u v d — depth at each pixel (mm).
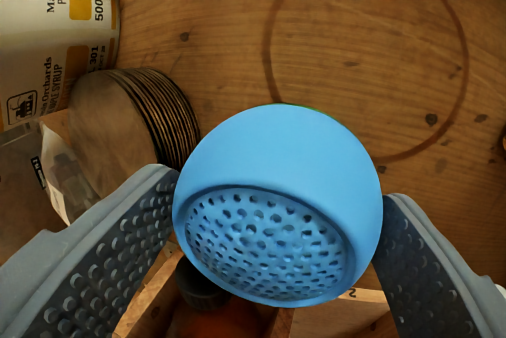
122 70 80
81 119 87
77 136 96
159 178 53
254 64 85
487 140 57
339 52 71
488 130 55
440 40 52
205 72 93
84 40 76
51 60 63
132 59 103
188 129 99
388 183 87
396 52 62
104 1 76
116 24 91
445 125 65
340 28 66
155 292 114
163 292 122
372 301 113
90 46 82
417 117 70
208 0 76
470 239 79
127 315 93
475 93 53
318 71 77
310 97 83
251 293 53
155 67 101
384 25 59
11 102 51
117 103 72
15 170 162
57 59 66
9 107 51
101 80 70
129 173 89
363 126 81
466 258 84
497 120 51
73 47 72
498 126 51
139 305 102
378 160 85
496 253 71
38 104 72
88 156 100
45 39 53
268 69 84
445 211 80
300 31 72
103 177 102
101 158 94
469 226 76
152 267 231
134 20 91
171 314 136
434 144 71
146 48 97
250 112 52
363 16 61
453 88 58
